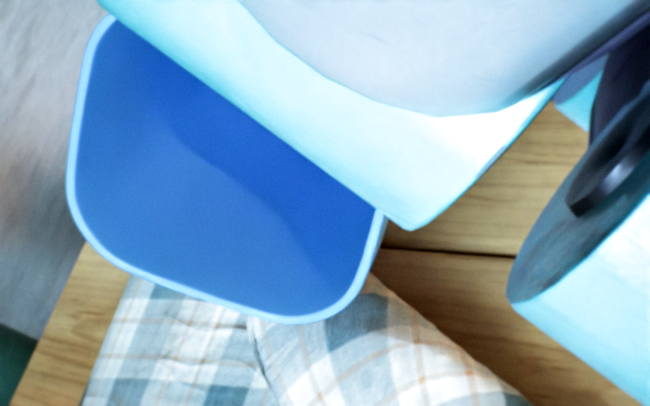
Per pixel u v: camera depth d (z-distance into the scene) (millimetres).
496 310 348
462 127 55
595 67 86
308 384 342
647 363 58
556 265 59
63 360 456
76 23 661
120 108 336
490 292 352
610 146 63
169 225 345
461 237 368
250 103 59
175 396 410
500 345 342
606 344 59
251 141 378
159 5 57
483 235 362
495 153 55
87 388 438
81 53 663
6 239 644
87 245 477
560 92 90
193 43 58
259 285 334
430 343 327
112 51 320
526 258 65
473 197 371
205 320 417
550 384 327
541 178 358
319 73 54
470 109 53
